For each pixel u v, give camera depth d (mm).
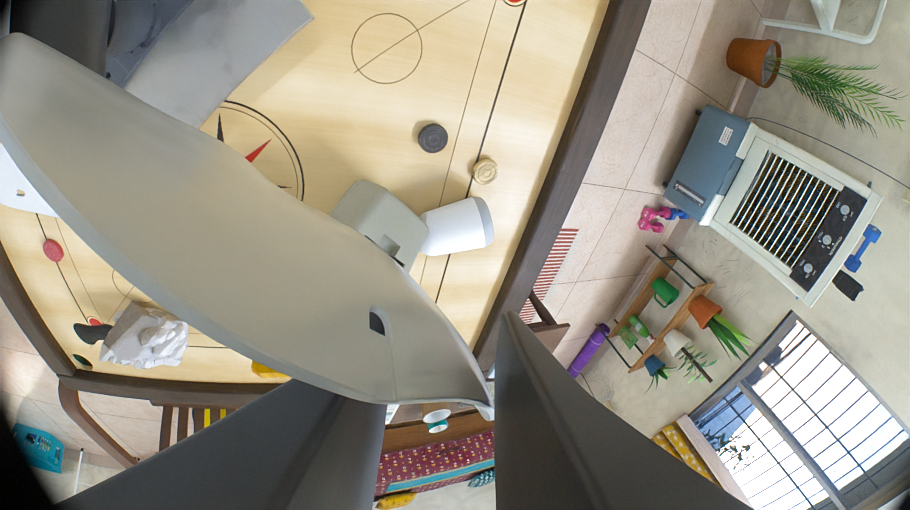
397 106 298
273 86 244
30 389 717
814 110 1126
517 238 454
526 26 298
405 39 267
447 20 270
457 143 343
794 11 1130
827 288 1054
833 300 1017
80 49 77
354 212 268
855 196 767
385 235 279
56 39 62
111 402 1029
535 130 369
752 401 1373
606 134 1293
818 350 1099
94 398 966
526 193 416
